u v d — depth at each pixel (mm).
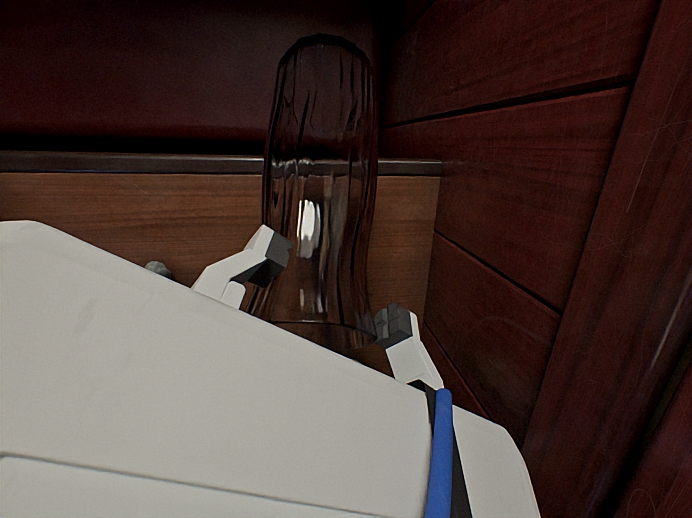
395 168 352
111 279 64
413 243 390
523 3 223
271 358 79
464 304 319
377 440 86
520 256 234
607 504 176
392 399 99
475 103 287
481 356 290
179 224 335
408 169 355
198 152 981
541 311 214
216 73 537
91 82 512
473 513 95
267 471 64
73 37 489
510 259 245
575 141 184
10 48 481
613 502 174
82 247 65
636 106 144
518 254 236
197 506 55
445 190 353
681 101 127
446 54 341
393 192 362
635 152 145
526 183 225
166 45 512
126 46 504
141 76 521
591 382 171
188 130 564
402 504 80
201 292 84
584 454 176
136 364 59
